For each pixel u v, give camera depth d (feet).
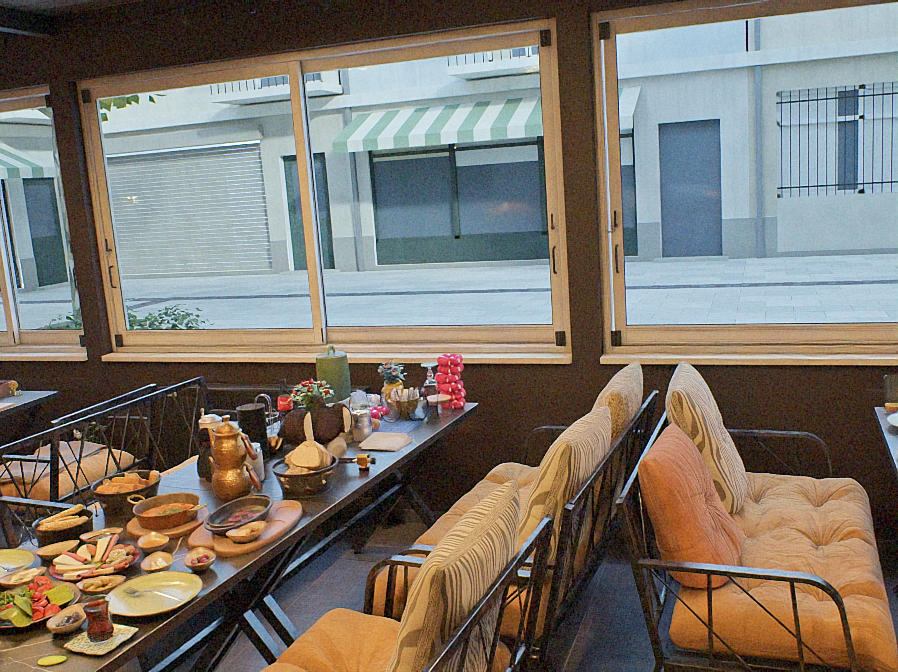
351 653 7.638
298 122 14.081
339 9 13.257
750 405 12.342
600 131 12.490
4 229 16.739
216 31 14.018
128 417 13.752
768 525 9.685
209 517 8.207
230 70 14.312
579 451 8.239
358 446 10.631
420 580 5.905
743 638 7.817
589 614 11.106
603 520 10.646
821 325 12.020
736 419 12.444
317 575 12.786
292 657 7.638
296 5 13.476
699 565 7.697
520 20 12.502
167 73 14.694
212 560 7.404
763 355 12.209
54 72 15.221
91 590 7.034
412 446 10.559
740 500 9.890
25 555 7.879
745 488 10.205
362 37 13.220
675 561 7.810
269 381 14.942
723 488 9.783
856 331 11.895
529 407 13.457
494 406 13.647
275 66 14.030
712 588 8.132
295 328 14.840
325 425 9.975
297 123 14.090
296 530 8.206
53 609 6.678
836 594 7.271
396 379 12.463
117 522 8.720
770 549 8.977
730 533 8.662
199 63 14.356
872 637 7.409
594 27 12.244
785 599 7.894
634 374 10.922
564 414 13.289
